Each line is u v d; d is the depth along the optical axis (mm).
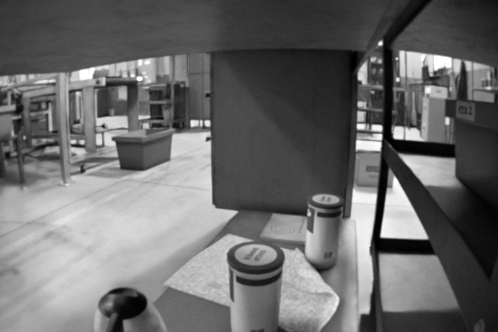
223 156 1326
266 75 1203
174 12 208
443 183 570
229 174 1334
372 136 5028
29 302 832
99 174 2633
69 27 200
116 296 385
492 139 397
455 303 624
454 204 446
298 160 1230
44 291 922
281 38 333
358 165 2273
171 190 2225
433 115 4526
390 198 1999
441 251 304
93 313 869
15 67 327
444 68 4841
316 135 1189
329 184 1209
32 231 1398
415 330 571
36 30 181
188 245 1417
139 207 1876
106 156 3426
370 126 5213
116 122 7797
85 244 1345
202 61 5585
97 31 235
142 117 9071
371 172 2240
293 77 1172
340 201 836
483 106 405
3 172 2215
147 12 199
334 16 215
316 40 334
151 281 1108
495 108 356
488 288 163
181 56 9229
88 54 357
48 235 1383
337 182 1197
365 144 4202
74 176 2551
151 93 5996
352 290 739
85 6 158
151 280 1114
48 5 136
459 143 576
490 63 691
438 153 873
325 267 850
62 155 2240
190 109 5848
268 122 1238
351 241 1014
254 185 1308
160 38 311
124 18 207
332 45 361
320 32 285
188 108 6111
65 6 147
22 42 204
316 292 727
